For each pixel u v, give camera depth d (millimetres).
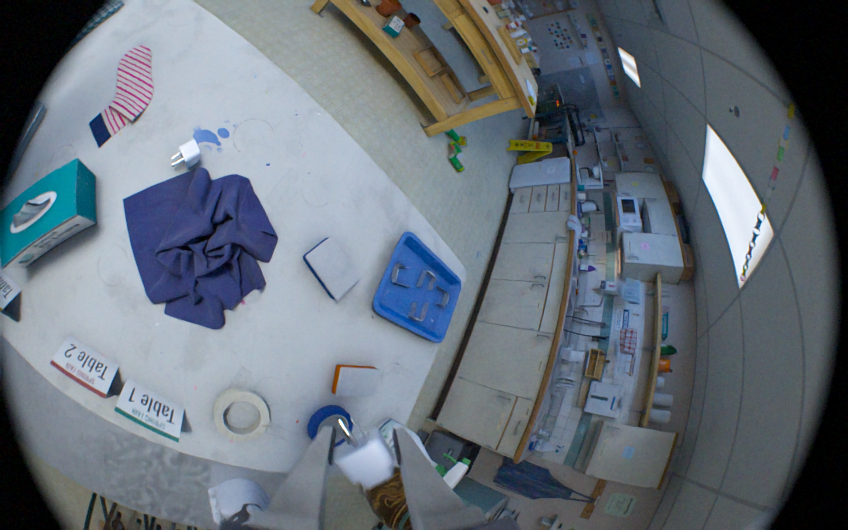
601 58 2169
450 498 92
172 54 120
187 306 273
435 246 703
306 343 443
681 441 886
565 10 1552
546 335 1711
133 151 151
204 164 259
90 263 126
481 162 2294
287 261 402
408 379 670
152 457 227
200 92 206
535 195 2473
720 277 804
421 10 1388
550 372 1528
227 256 280
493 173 2508
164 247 215
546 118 4064
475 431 1651
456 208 2009
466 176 2095
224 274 303
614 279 2002
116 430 170
